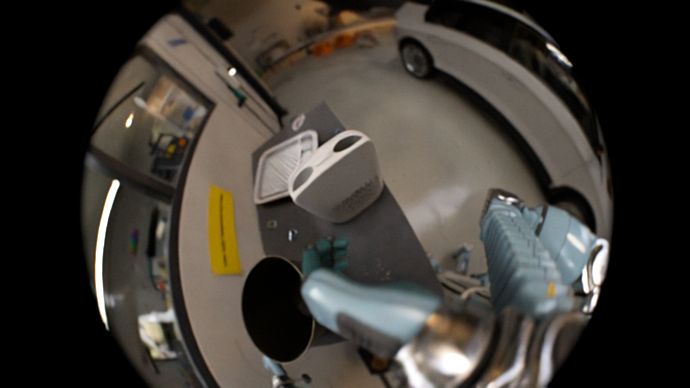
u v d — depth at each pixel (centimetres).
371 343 5.9
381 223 51.5
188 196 38.9
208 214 46.4
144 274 119.9
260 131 130.7
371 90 178.3
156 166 185.4
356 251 51.5
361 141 27.5
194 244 35.2
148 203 196.0
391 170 136.5
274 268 33.2
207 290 31.8
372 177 39.9
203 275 33.3
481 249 92.4
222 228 51.2
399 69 179.4
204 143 54.3
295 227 61.9
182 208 35.0
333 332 45.1
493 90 67.8
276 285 37.2
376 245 50.0
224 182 62.9
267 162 74.6
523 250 6.5
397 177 133.0
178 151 58.9
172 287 20.7
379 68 193.7
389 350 5.2
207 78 59.5
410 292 6.5
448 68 98.6
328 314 7.7
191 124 427.7
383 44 232.0
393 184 132.4
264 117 157.3
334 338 44.2
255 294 30.4
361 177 36.5
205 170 51.8
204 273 34.1
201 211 43.6
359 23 242.3
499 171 99.5
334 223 56.9
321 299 7.8
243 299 27.0
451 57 81.8
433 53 97.1
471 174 110.3
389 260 47.3
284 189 64.4
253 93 151.8
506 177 95.3
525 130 58.1
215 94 69.7
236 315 36.4
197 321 21.8
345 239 14.7
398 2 136.6
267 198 62.2
